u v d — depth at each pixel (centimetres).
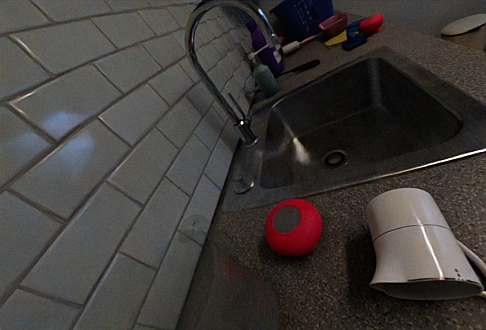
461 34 106.5
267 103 72.1
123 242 25.8
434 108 29.2
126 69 34.5
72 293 19.1
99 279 21.9
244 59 95.7
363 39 58.7
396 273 13.1
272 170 50.3
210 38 69.6
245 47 104.0
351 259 21.1
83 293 20.0
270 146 55.0
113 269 23.5
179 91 45.8
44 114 21.8
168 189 35.0
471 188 17.7
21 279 16.2
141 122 34.2
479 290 11.1
